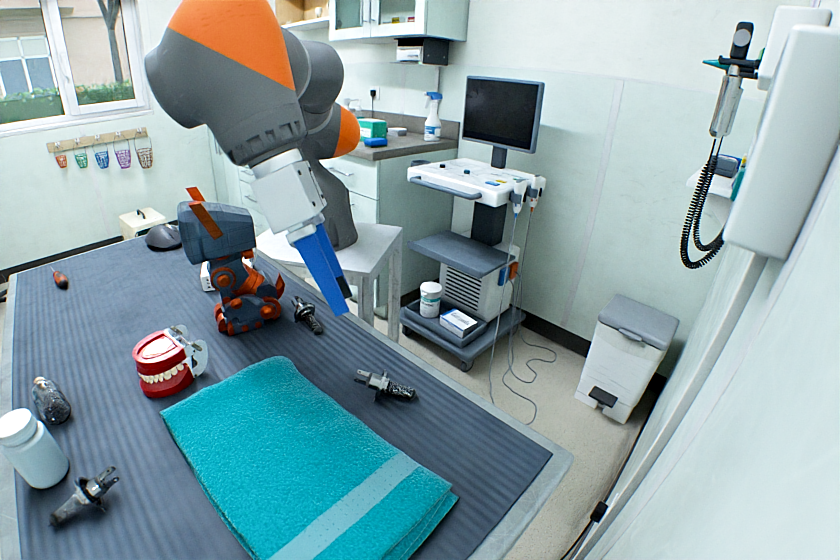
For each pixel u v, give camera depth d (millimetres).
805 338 153
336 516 364
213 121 376
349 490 391
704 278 1378
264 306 668
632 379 1404
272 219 412
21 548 303
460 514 394
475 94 1591
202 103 364
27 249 2324
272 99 375
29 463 339
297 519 357
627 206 1519
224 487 379
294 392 514
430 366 617
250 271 658
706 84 1154
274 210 409
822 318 142
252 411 479
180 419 448
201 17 322
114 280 795
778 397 156
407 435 490
